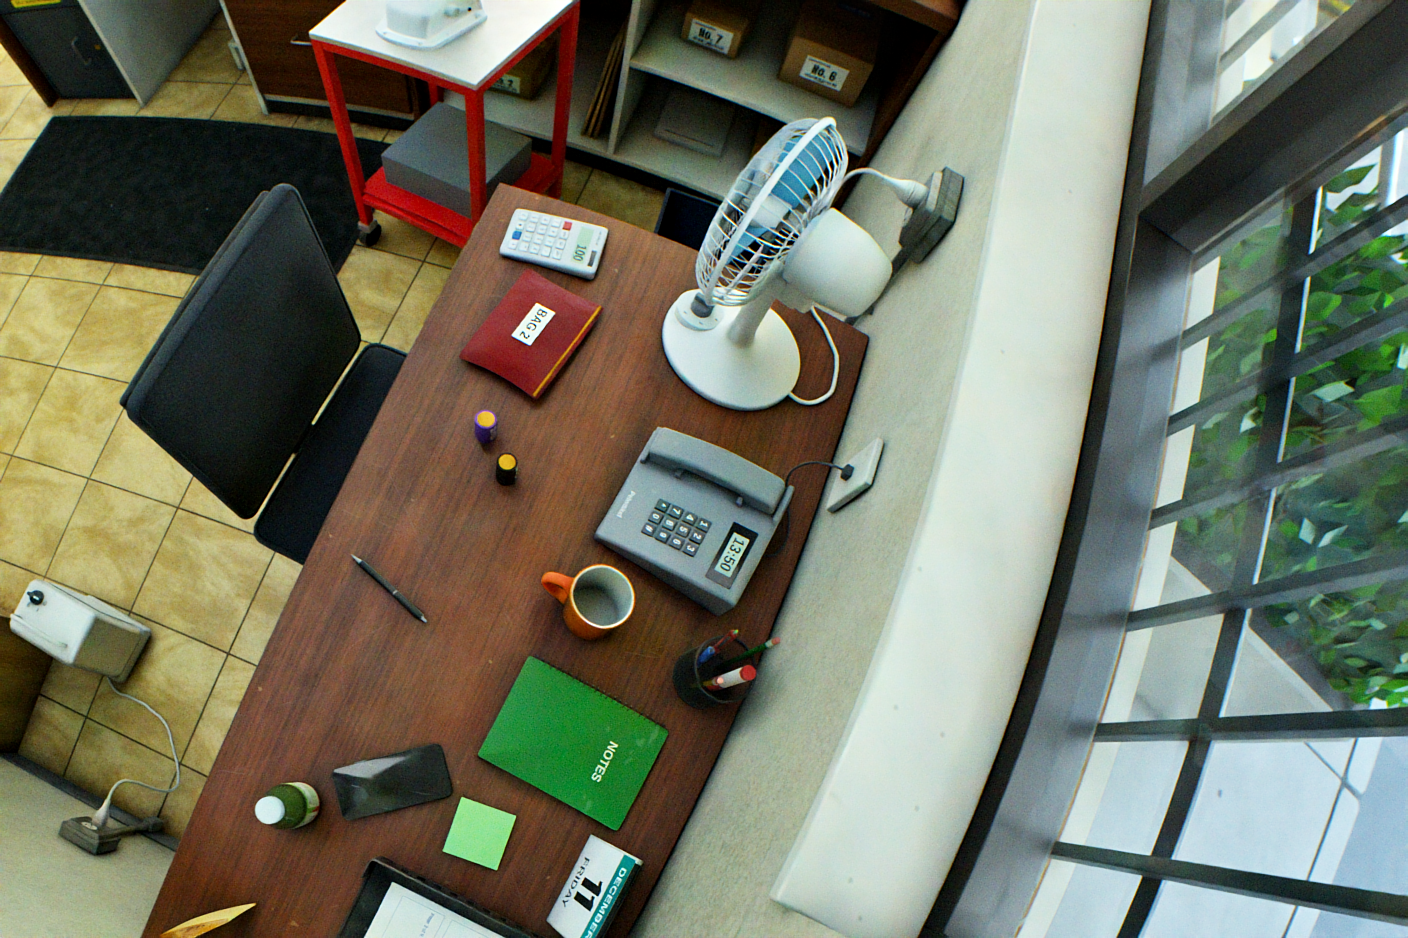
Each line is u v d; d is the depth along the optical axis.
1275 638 0.716
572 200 1.411
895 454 0.574
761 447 0.788
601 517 0.852
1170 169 0.262
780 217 0.504
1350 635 0.583
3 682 1.690
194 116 1.592
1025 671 0.438
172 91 1.594
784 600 0.816
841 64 0.779
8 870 1.167
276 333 0.929
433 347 0.871
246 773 0.990
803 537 0.791
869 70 0.757
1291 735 0.223
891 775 0.479
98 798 1.839
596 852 0.864
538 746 0.891
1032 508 0.415
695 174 1.248
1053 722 0.412
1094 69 0.297
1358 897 0.163
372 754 0.950
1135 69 0.281
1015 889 0.434
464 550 0.896
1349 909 0.167
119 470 1.757
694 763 0.859
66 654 1.512
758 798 0.677
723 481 0.736
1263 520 0.257
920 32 0.641
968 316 0.445
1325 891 0.182
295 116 1.531
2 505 1.843
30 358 1.784
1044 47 0.309
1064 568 0.404
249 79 1.540
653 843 0.881
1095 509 0.376
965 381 0.415
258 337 0.901
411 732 0.936
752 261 0.634
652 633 0.854
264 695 0.974
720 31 0.858
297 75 1.335
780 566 0.804
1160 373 0.332
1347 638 0.593
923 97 0.637
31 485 1.818
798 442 0.774
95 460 1.769
